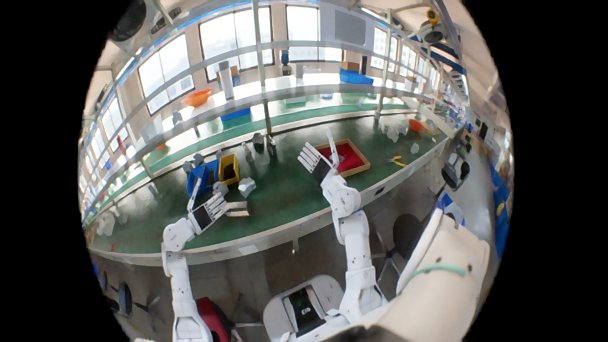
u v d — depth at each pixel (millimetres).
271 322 515
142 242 389
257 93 680
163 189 694
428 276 54
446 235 78
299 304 532
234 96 705
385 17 859
